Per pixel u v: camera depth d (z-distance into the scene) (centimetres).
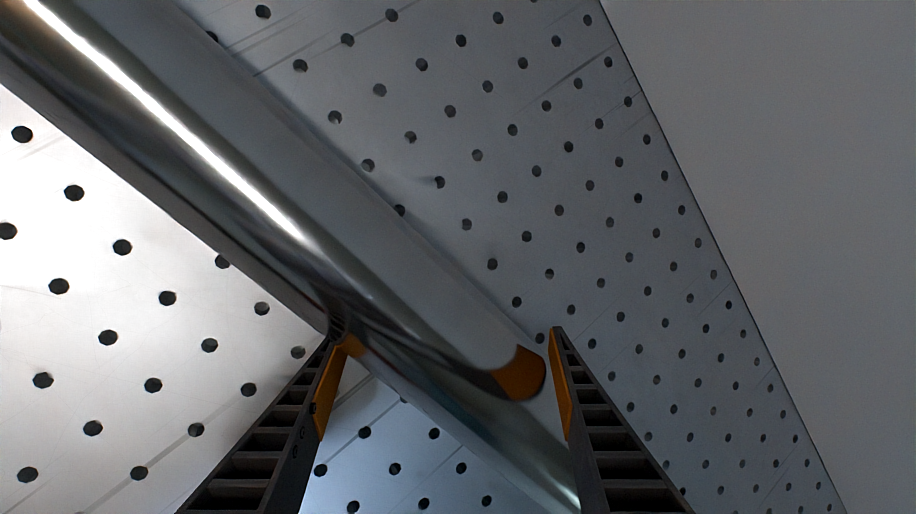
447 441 23.7
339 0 20.8
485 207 23.9
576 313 26.3
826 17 18.2
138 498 18.7
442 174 22.9
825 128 20.7
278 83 20.0
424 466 23.3
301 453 15.5
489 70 23.6
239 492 13.7
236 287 19.7
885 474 30.9
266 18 20.8
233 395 19.8
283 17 19.9
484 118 23.7
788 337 30.2
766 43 20.5
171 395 19.0
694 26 22.5
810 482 35.0
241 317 19.8
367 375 22.0
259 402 20.2
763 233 26.8
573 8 25.3
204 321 19.3
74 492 17.9
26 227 17.0
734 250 29.3
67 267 17.5
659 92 26.5
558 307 25.8
